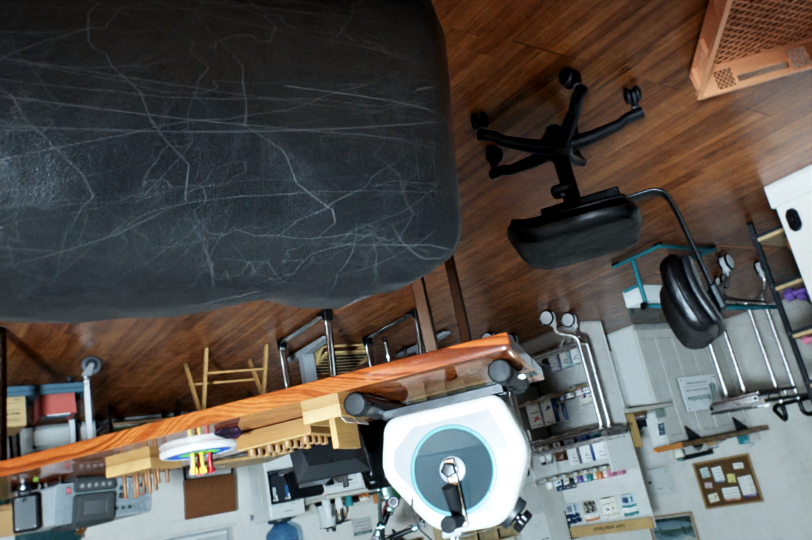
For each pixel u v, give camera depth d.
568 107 2.352
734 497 7.012
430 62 0.392
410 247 0.380
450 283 2.686
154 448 2.282
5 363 3.195
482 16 1.810
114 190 0.295
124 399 5.167
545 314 5.136
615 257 4.188
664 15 1.963
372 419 2.692
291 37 0.345
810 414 4.777
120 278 0.318
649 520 5.432
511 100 2.236
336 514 6.536
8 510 3.522
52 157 0.282
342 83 0.355
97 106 0.292
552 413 5.903
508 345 1.867
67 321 0.344
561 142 2.258
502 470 1.989
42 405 3.806
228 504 5.884
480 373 2.159
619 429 4.925
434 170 0.383
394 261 0.381
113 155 0.294
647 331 6.455
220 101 0.321
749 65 2.252
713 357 4.509
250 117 0.328
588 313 5.553
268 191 0.331
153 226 0.308
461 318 2.637
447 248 0.397
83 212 0.291
